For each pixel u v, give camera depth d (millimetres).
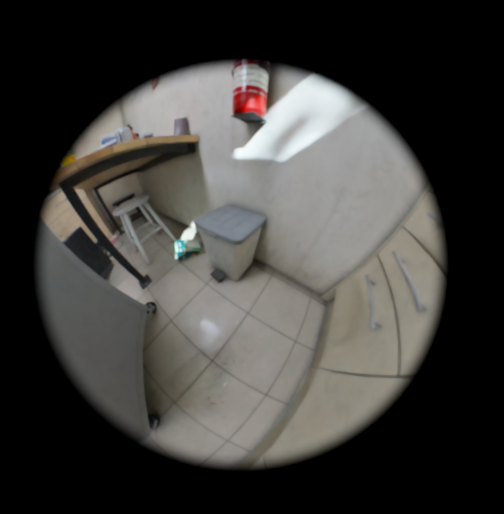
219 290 613
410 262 97
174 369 330
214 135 307
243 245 438
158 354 359
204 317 511
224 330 477
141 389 184
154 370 304
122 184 836
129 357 221
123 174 648
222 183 495
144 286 573
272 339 453
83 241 356
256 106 128
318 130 147
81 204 141
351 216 265
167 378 295
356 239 295
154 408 178
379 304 168
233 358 395
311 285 602
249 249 535
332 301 520
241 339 453
